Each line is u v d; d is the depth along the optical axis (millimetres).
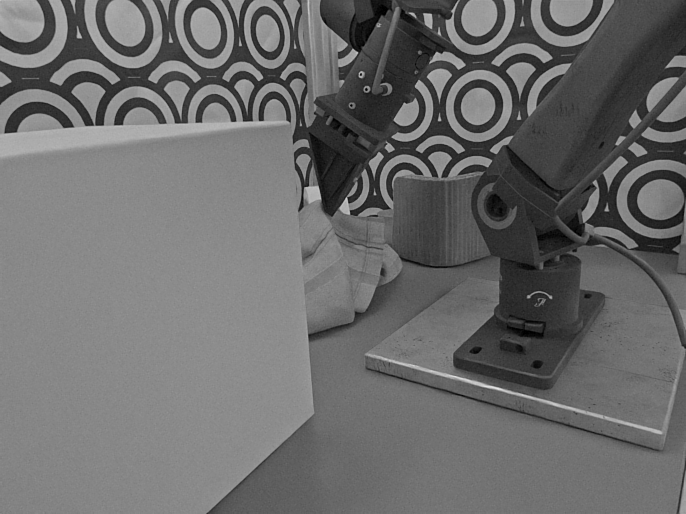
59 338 219
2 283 198
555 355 412
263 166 319
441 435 365
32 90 569
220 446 310
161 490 274
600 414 353
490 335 451
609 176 726
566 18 707
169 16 691
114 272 238
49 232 211
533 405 377
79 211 221
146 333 257
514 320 449
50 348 216
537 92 751
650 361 416
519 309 447
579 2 694
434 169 869
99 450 240
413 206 707
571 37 710
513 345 419
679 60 650
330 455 351
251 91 820
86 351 230
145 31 666
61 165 213
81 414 231
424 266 714
